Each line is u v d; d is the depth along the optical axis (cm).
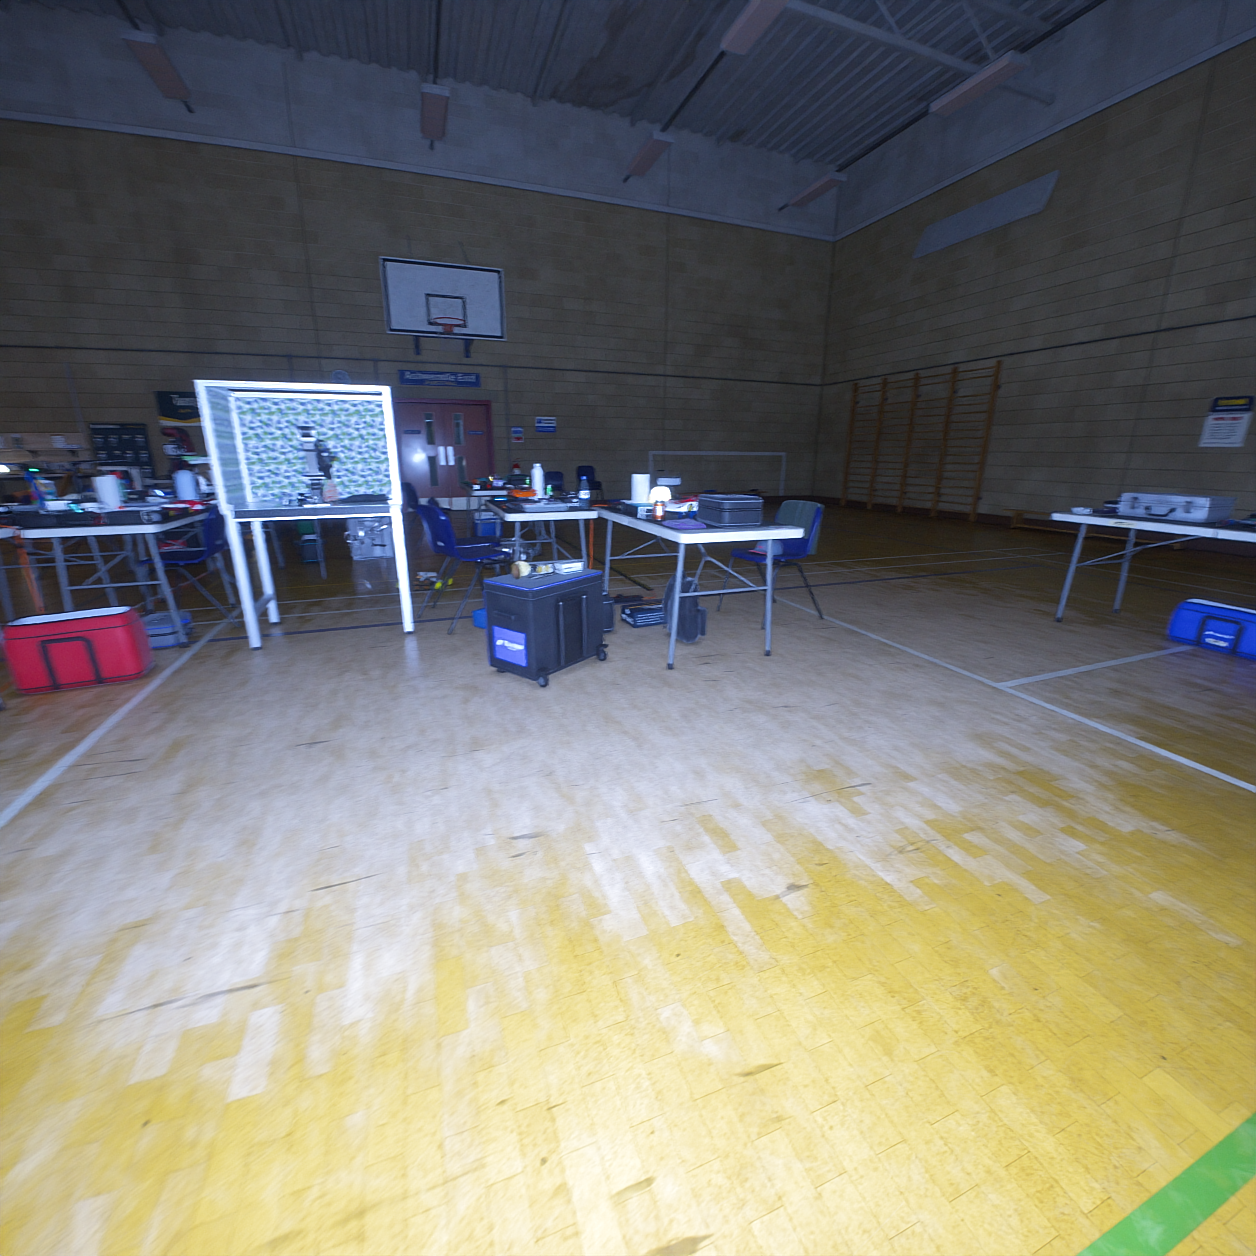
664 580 500.7
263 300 917.4
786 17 785.2
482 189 983.0
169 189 836.5
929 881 145.0
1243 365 639.7
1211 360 667.1
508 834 163.3
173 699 251.4
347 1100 94.0
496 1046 103.6
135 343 873.5
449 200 970.4
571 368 1122.2
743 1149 87.6
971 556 634.3
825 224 1225.6
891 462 1146.8
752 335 1237.6
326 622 370.5
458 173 961.2
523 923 131.8
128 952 121.6
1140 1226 76.8
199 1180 82.3
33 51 741.9
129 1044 101.9
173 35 788.6
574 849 157.2
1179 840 159.4
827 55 865.6
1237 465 655.1
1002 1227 77.5
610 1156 86.7
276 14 770.1
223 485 289.0
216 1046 102.2
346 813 172.0
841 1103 94.1
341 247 934.9
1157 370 719.8
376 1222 78.2
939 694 261.2
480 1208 80.1
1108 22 719.0
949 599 438.5
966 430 979.9
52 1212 77.5
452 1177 83.8
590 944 126.2
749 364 1254.1
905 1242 76.2
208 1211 78.7
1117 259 747.0
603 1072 99.2
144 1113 90.8
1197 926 129.2
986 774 194.6
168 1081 95.9
